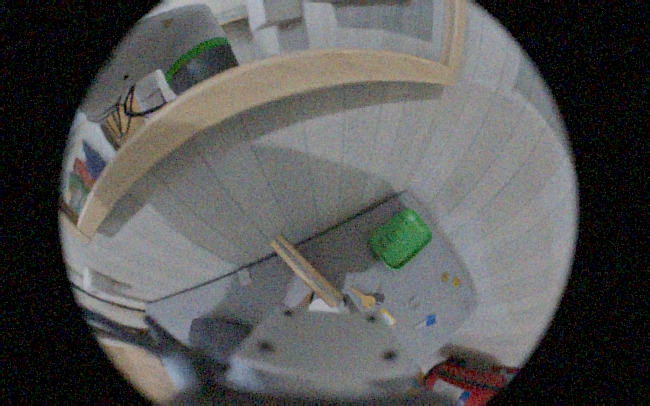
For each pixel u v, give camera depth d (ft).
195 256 0.684
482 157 0.549
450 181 0.842
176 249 0.569
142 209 0.336
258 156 0.463
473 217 0.738
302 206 0.789
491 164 0.507
